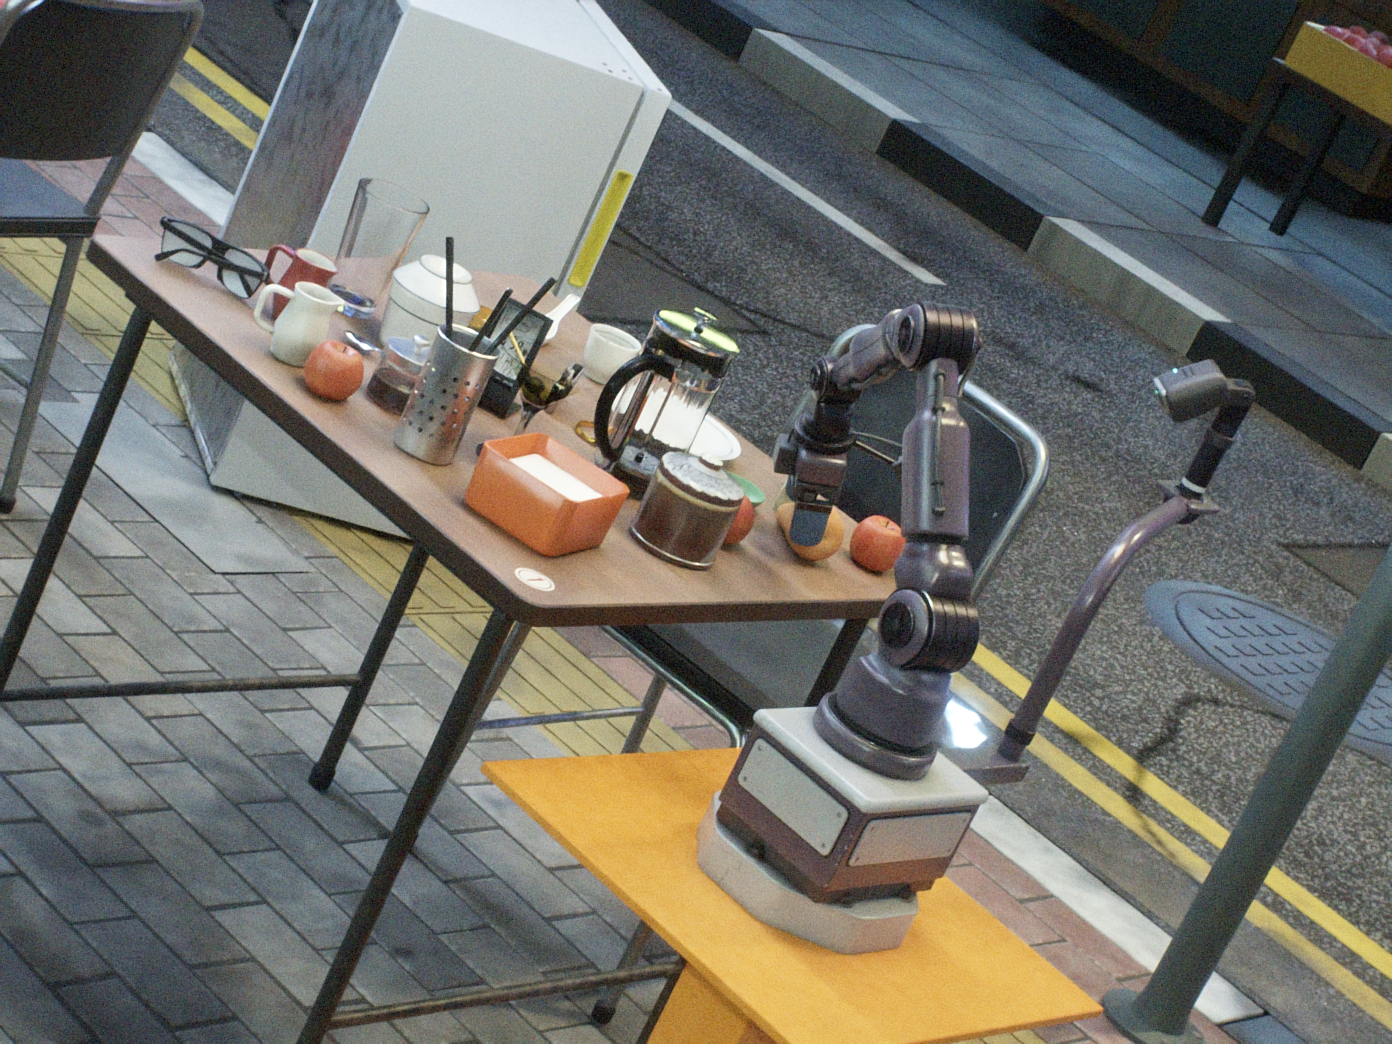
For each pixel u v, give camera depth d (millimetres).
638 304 7115
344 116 5052
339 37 5182
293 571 5033
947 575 3239
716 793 3381
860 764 3255
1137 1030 4793
